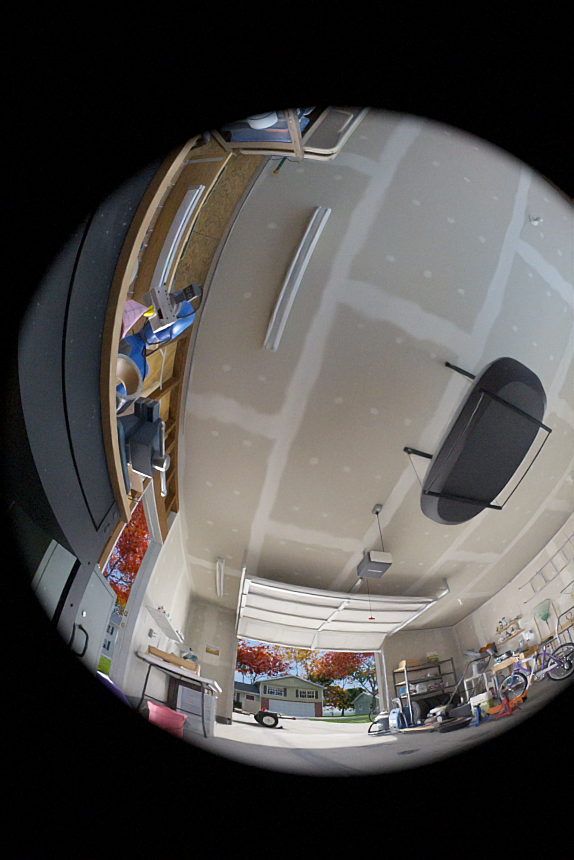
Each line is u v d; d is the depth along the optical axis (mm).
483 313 1889
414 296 1846
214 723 1107
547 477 2850
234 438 2401
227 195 1133
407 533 3109
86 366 229
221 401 2219
